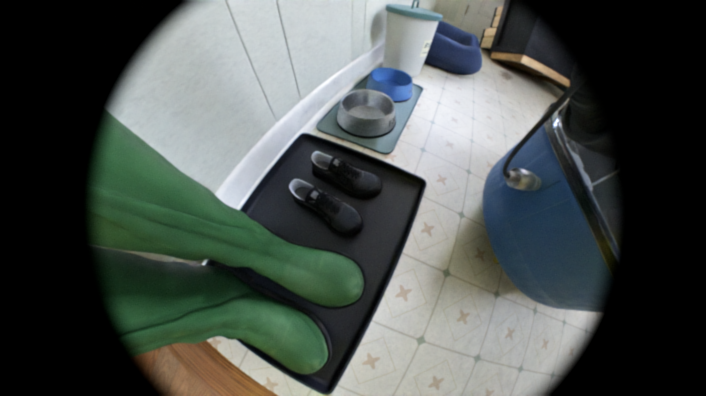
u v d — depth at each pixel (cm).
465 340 25.8
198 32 11.8
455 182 39.9
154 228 7.1
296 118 39.1
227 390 20.0
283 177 38.9
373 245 33.2
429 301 29.2
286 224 34.4
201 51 13.6
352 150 39.8
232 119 24.2
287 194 37.2
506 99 61.8
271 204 36.1
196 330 12.0
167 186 8.1
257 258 19.2
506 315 27.2
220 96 19.9
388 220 35.3
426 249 33.3
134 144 5.9
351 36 40.1
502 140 48.1
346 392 22.3
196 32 11.6
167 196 8.1
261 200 36.5
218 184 27.5
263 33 19.4
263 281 29.7
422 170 40.9
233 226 15.9
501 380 21.4
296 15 21.8
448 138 46.2
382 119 40.0
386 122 41.4
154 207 6.9
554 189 13.4
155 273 11.3
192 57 13.1
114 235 5.1
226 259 14.5
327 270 25.9
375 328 27.3
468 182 40.1
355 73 53.2
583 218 10.0
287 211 35.6
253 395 20.3
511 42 67.4
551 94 79.2
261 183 36.1
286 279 23.1
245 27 16.4
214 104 19.7
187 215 9.6
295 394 21.6
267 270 20.8
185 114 16.5
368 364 24.6
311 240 33.3
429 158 42.6
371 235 34.0
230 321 16.7
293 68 30.0
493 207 24.9
